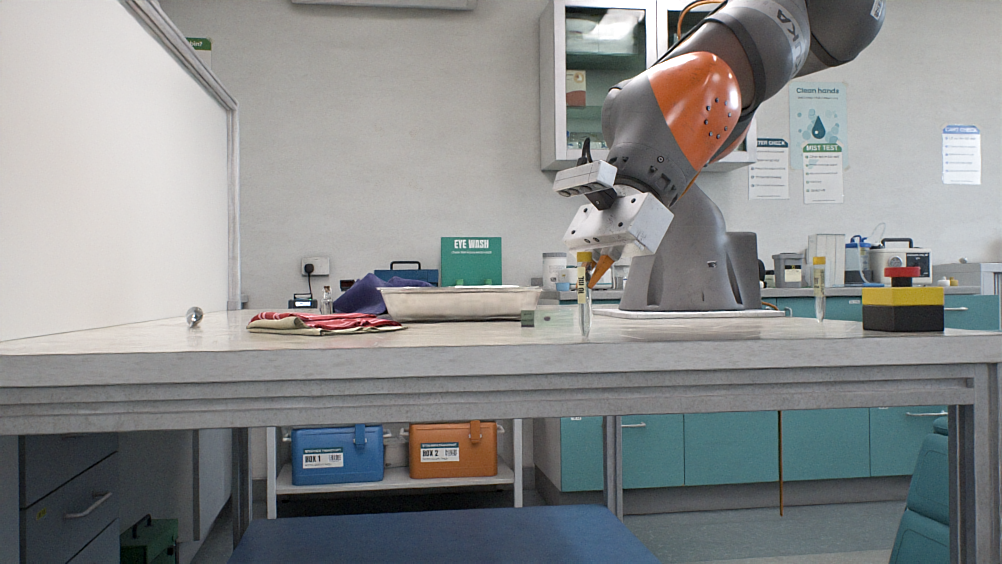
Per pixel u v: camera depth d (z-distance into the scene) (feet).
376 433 10.679
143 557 7.618
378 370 2.807
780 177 13.162
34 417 2.698
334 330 3.679
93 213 4.445
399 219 12.267
